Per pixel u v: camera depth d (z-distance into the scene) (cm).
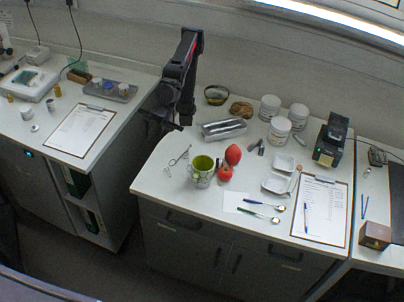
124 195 173.6
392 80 123.9
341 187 123.3
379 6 114.9
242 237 121.1
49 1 169.4
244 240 122.0
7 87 159.8
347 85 140.3
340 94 144.8
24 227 201.5
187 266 156.8
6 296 72.1
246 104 155.1
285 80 152.9
